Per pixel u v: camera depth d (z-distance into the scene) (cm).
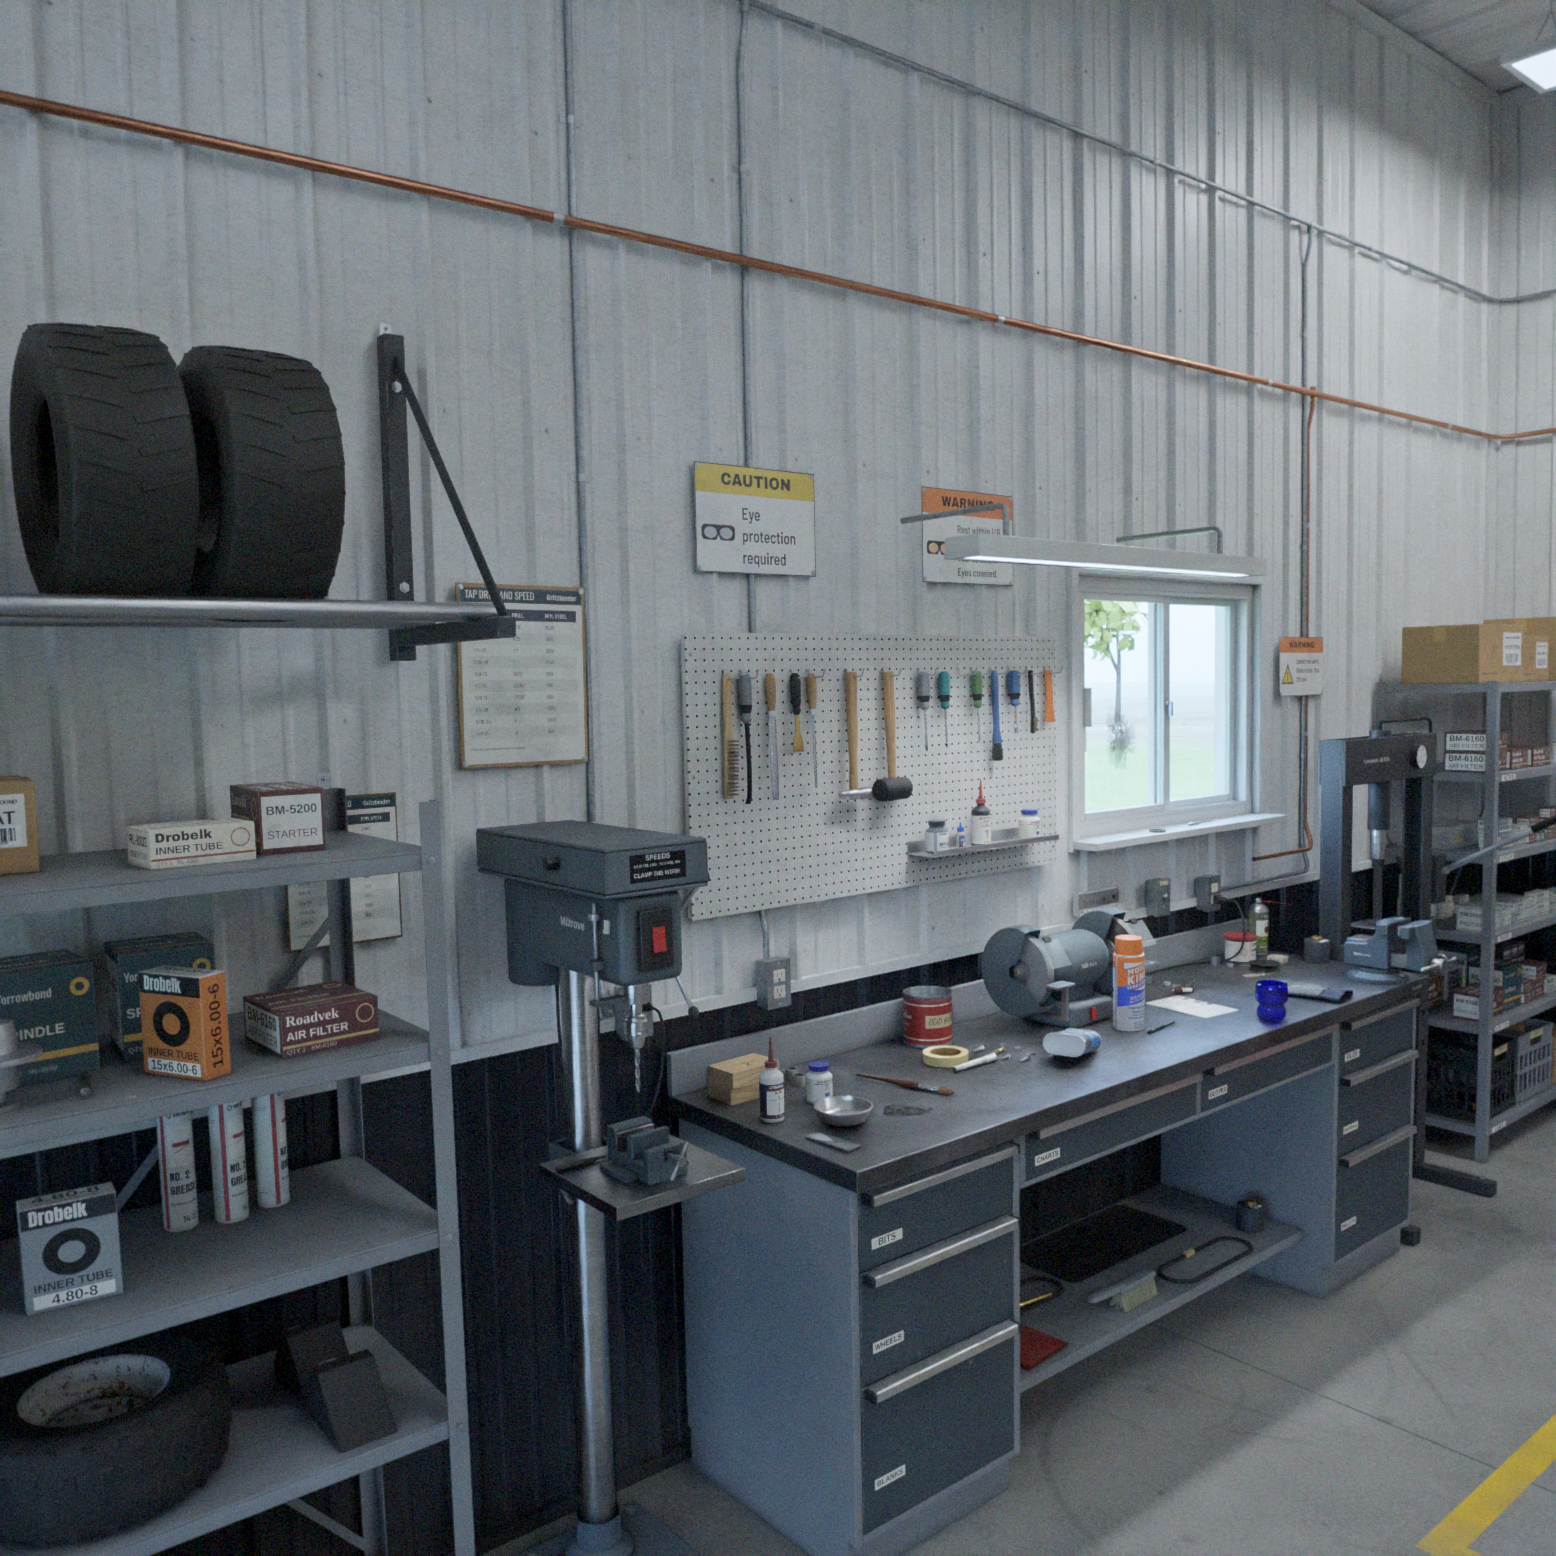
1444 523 538.6
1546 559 552.8
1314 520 473.0
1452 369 537.2
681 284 295.4
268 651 241.9
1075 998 355.3
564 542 279.6
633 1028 241.8
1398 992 389.6
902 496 342.1
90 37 217.6
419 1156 265.6
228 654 237.4
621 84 282.9
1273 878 459.6
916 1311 269.0
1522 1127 521.5
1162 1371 344.9
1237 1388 335.5
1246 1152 398.8
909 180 338.1
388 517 250.2
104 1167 228.0
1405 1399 327.7
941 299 347.7
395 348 247.8
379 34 248.5
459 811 267.7
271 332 238.9
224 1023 199.3
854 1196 256.1
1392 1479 294.9
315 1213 226.0
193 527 189.7
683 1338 310.4
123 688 226.5
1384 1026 392.4
